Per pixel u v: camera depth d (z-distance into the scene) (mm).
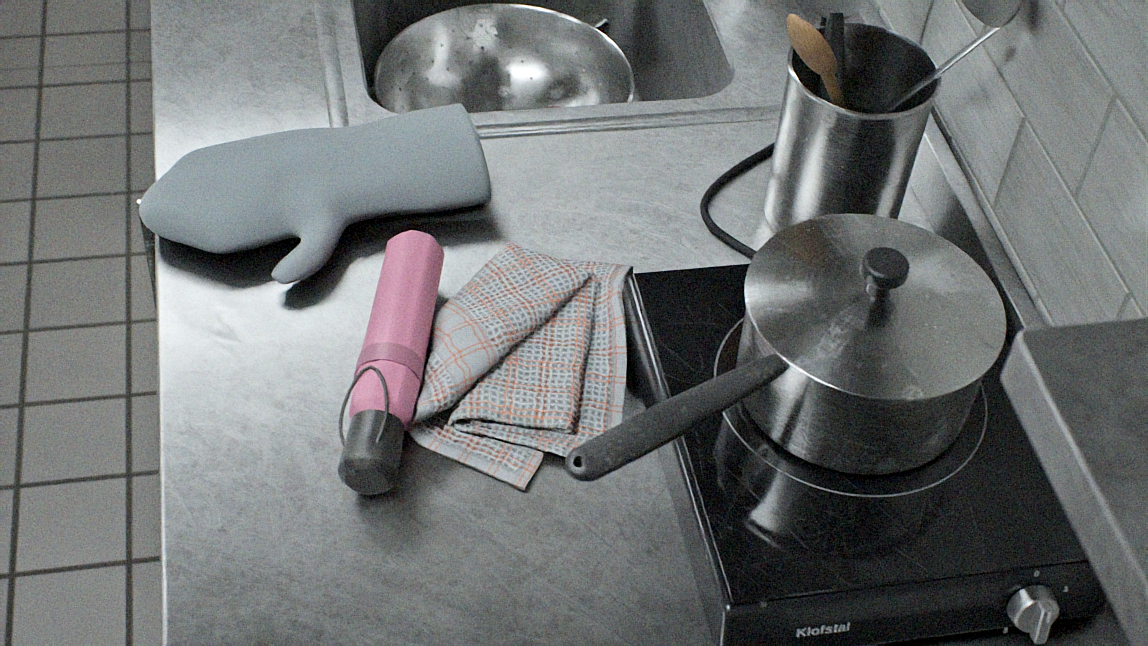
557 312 1308
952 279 1165
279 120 1493
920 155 1461
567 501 1209
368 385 1210
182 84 1520
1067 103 1228
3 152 2786
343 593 1139
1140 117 1128
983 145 1379
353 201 1374
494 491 1211
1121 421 732
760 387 1106
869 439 1126
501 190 1447
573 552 1177
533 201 1440
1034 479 1170
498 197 1440
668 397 1206
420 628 1123
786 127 1358
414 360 1236
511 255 1339
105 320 2530
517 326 1271
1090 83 1191
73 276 2591
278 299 1334
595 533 1190
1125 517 694
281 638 1110
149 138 2838
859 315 1127
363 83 1536
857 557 1111
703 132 1524
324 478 1208
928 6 1465
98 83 2936
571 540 1184
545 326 1297
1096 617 1169
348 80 1538
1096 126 1188
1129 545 684
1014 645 1148
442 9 1878
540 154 1485
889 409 1101
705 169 1487
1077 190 1228
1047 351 760
